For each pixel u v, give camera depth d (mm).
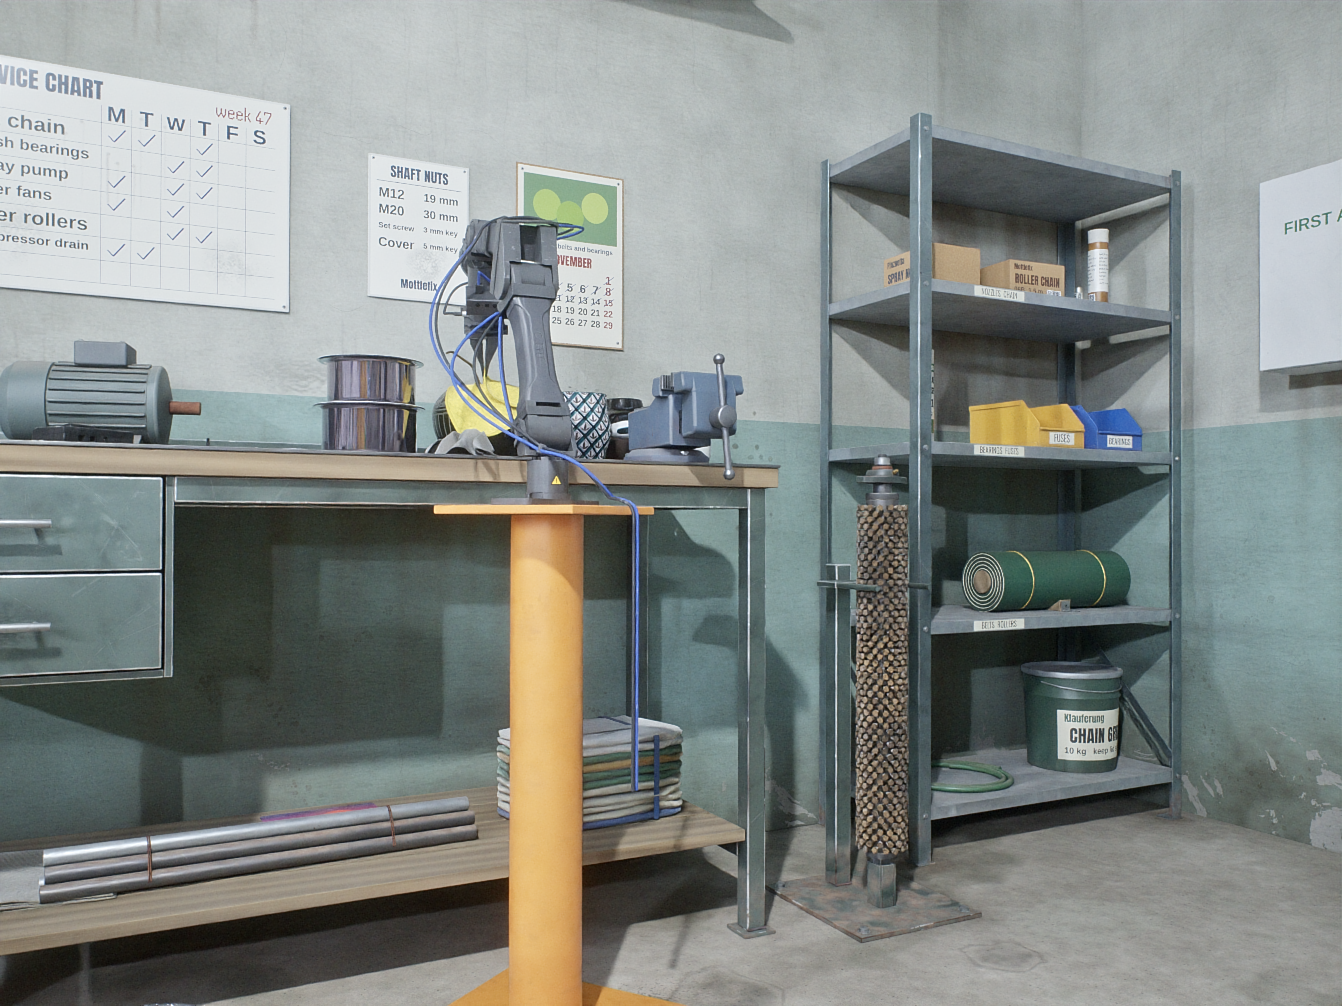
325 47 2281
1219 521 2890
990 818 2899
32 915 1608
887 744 2175
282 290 2230
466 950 1993
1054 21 3263
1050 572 2816
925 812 2501
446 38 2401
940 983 1857
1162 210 3053
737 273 2744
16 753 2016
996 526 3143
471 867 1838
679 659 2661
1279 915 2185
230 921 2134
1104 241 2961
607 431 2211
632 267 2608
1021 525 3188
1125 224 3165
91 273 2070
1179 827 2818
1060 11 3275
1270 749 2759
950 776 2822
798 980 1867
